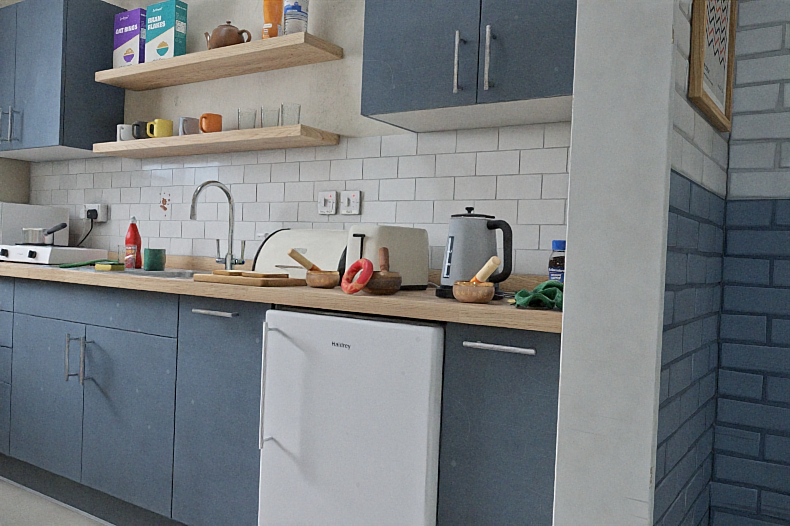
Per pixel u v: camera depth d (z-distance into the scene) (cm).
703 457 170.0
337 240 219.9
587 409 124.4
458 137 224.9
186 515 210.5
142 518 233.1
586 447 124.5
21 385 265.5
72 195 351.4
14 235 316.2
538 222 209.2
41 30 310.6
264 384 181.8
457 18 189.8
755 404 176.7
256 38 278.5
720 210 174.3
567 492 126.4
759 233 176.2
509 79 180.9
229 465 200.0
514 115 199.7
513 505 149.6
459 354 157.4
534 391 147.0
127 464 227.4
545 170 208.0
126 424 227.8
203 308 206.7
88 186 343.4
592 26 124.2
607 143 122.6
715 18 148.1
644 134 119.0
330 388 174.3
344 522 171.5
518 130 213.1
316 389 176.9
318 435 176.4
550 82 174.6
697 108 144.5
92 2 312.0
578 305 125.4
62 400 249.4
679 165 130.9
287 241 230.7
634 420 119.7
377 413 166.0
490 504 152.7
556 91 173.7
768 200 175.4
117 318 230.9
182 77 291.0
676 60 124.8
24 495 269.4
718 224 174.1
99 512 247.2
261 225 275.3
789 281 172.4
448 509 158.8
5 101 328.4
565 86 172.3
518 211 212.9
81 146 310.9
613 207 122.0
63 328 249.3
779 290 173.7
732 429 179.7
